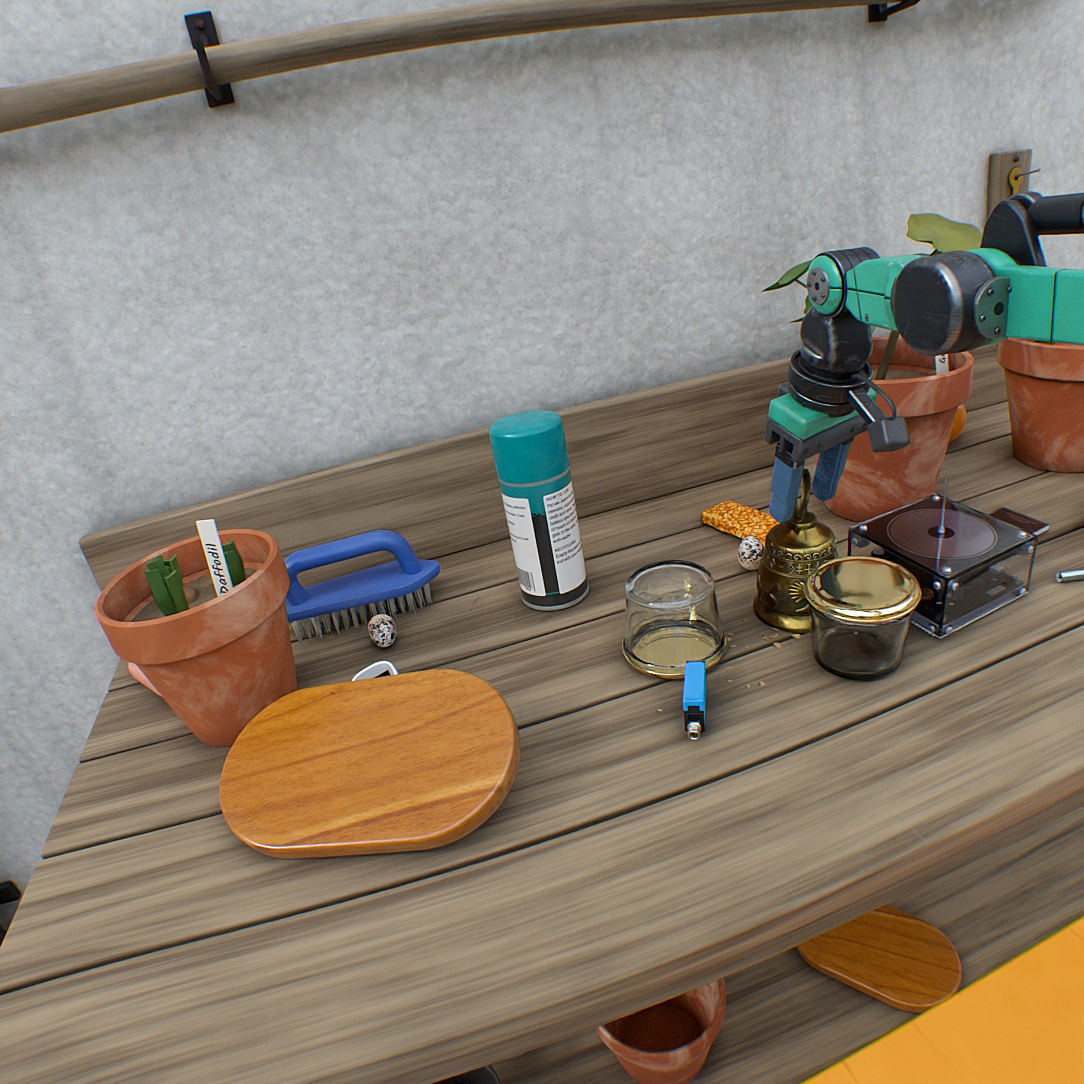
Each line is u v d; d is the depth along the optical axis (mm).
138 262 633
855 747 445
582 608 662
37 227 596
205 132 604
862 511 696
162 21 559
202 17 563
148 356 669
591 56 660
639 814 433
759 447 856
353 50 568
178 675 506
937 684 481
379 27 562
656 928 359
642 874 392
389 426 761
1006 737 421
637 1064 687
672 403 803
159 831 482
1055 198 308
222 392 702
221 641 496
